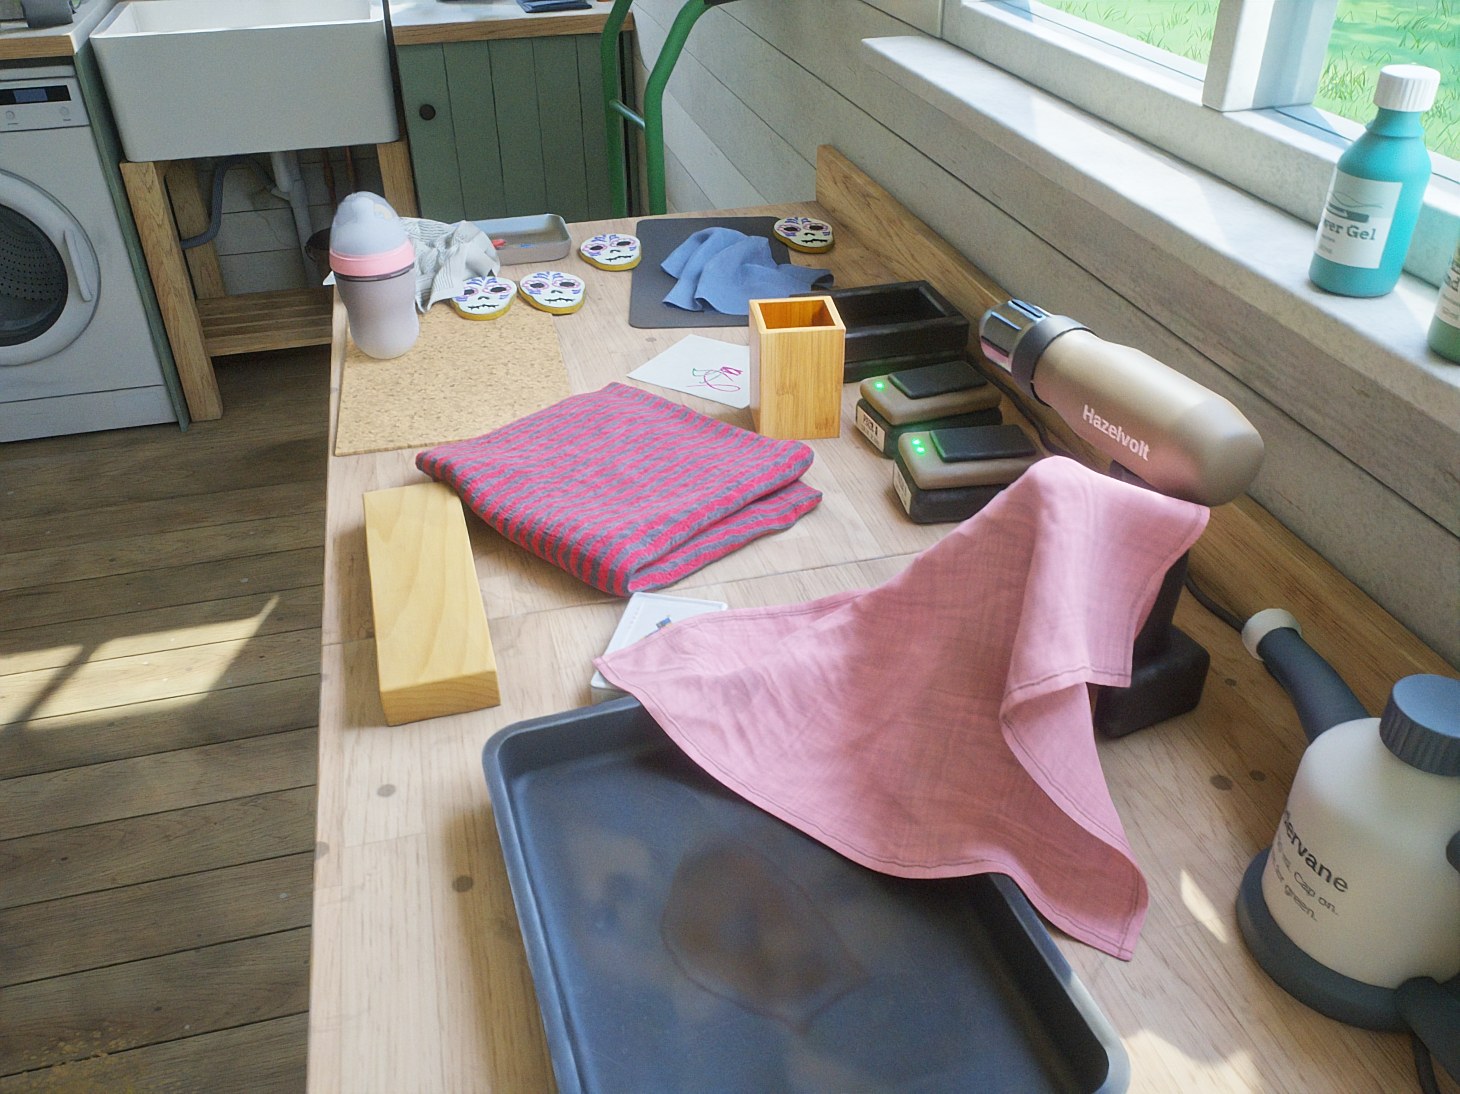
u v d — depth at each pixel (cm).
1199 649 72.4
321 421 302.7
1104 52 96.0
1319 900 55.2
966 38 114.6
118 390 292.7
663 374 115.0
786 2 163.9
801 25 159.3
